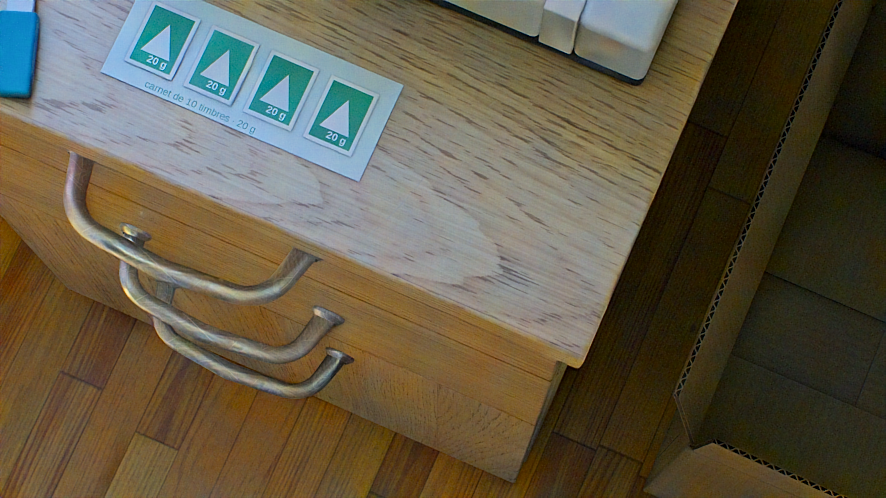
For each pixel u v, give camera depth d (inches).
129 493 62.86
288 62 34.60
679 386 46.61
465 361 43.60
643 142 34.38
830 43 49.17
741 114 65.71
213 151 34.33
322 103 34.44
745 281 49.91
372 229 34.02
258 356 44.97
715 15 34.91
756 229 48.55
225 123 34.40
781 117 65.69
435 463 63.10
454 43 34.78
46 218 50.20
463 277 33.84
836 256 64.31
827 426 63.05
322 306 44.80
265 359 44.98
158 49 34.65
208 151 34.32
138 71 34.60
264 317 50.39
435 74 34.65
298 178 34.22
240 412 63.45
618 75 34.24
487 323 33.93
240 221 34.72
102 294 60.54
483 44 34.77
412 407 54.74
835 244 64.40
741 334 63.91
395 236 34.00
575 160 34.31
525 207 34.12
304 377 58.71
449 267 33.88
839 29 49.75
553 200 34.15
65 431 63.29
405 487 62.93
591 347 63.95
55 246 54.59
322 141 34.29
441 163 34.29
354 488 62.92
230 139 34.37
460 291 33.79
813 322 64.01
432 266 33.88
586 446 63.24
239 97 34.50
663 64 34.70
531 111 34.50
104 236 38.41
